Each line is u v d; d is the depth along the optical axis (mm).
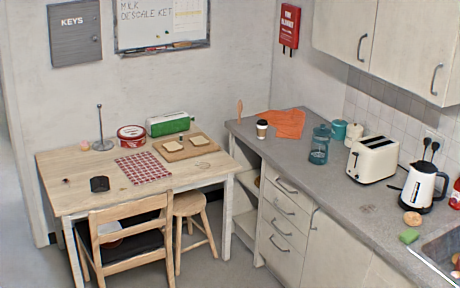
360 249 2094
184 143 2963
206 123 3391
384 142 2369
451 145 2183
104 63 2815
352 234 2127
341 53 2317
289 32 3126
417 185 2077
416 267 1782
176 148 2873
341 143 2742
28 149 2785
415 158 2416
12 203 3544
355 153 2294
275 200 2639
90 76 2804
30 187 2882
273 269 2996
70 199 2397
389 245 1911
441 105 1835
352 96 2765
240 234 3320
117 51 2807
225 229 2987
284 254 2708
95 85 2846
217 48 3174
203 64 3173
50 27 2463
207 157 2861
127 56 2794
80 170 2661
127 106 3019
